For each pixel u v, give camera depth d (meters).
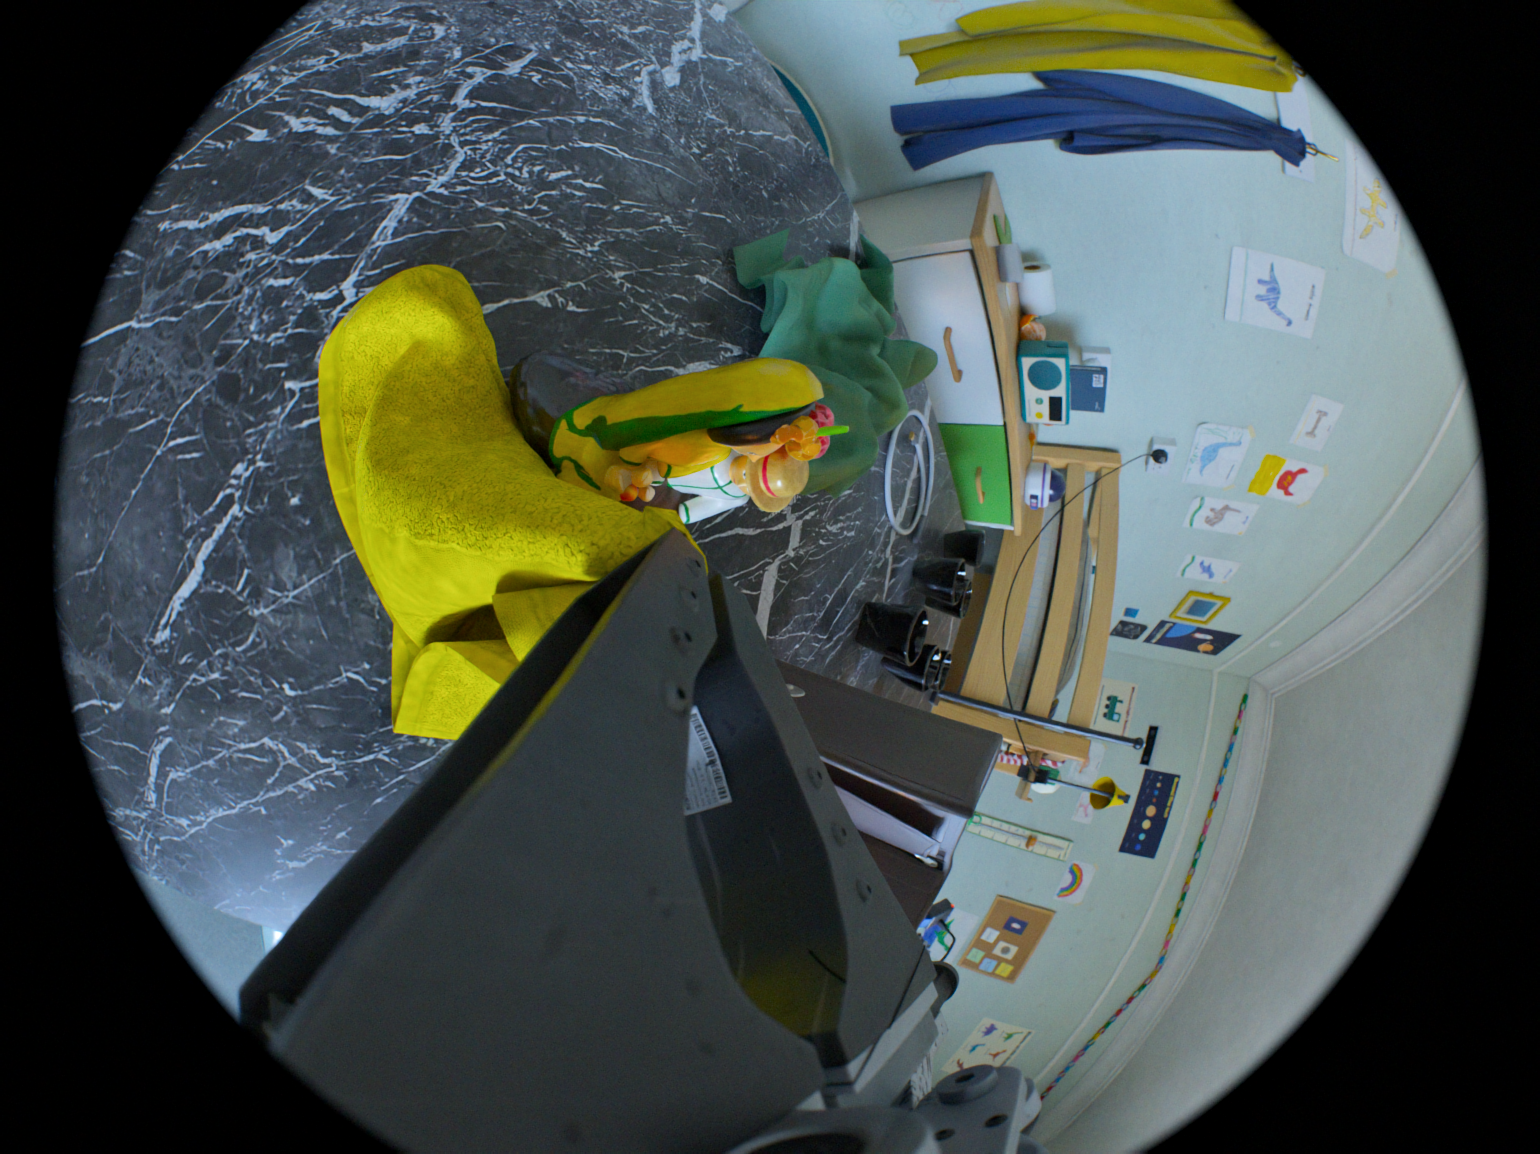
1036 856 1.849
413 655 0.129
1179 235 0.433
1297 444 0.531
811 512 0.350
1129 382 0.842
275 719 0.077
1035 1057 0.845
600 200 0.157
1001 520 1.007
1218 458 0.801
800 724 0.067
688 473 0.133
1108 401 0.939
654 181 0.177
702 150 0.193
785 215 0.265
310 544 0.094
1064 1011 1.019
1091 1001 0.967
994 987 1.399
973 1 0.223
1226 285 0.432
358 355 0.093
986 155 0.552
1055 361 0.616
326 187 0.055
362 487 0.085
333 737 0.099
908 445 0.505
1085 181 0.480
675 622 0.050
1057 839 1.833
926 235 0.506
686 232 0.204
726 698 0.061
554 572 0.076
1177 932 0.938
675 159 0.181
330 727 0.098
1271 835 0.724
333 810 0.092
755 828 0.052
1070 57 0.225
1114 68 0.191
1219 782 1.338
